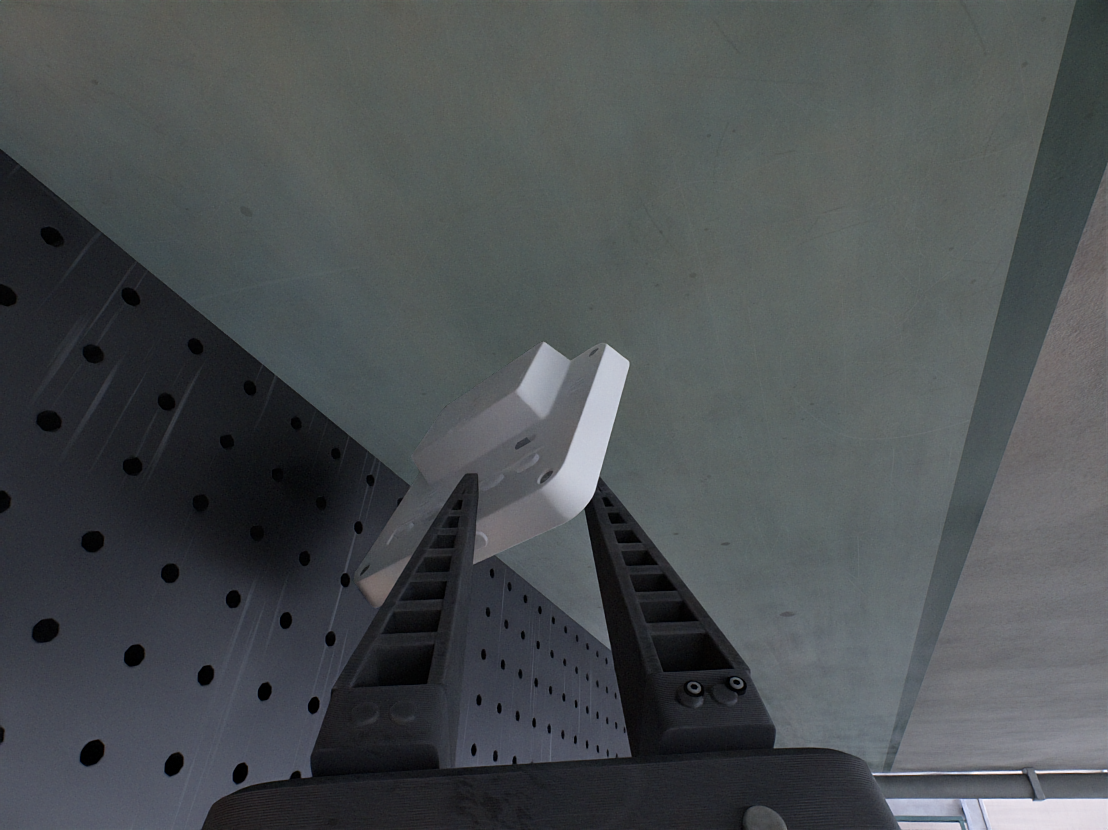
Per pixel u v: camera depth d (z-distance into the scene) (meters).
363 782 0.083
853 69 0.239
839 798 0.083
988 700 1.232
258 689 0.218
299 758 0.222
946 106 0.250
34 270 0.171
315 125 0.262
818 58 0.236
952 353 0.374
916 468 0.488
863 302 0.341
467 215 0.298
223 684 0.200
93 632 0.167
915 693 1.190
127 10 0.227
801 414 0.430
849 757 0.090
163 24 0.230
